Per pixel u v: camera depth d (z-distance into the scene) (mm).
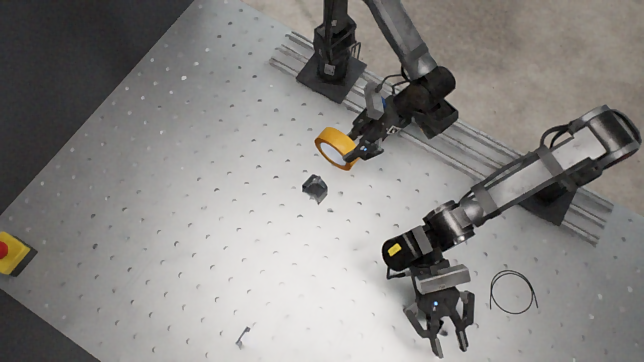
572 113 2122
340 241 1118
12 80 958
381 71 2181
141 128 1209
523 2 2325
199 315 1056
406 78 944
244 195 1153
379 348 1050
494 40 2248
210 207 1141
